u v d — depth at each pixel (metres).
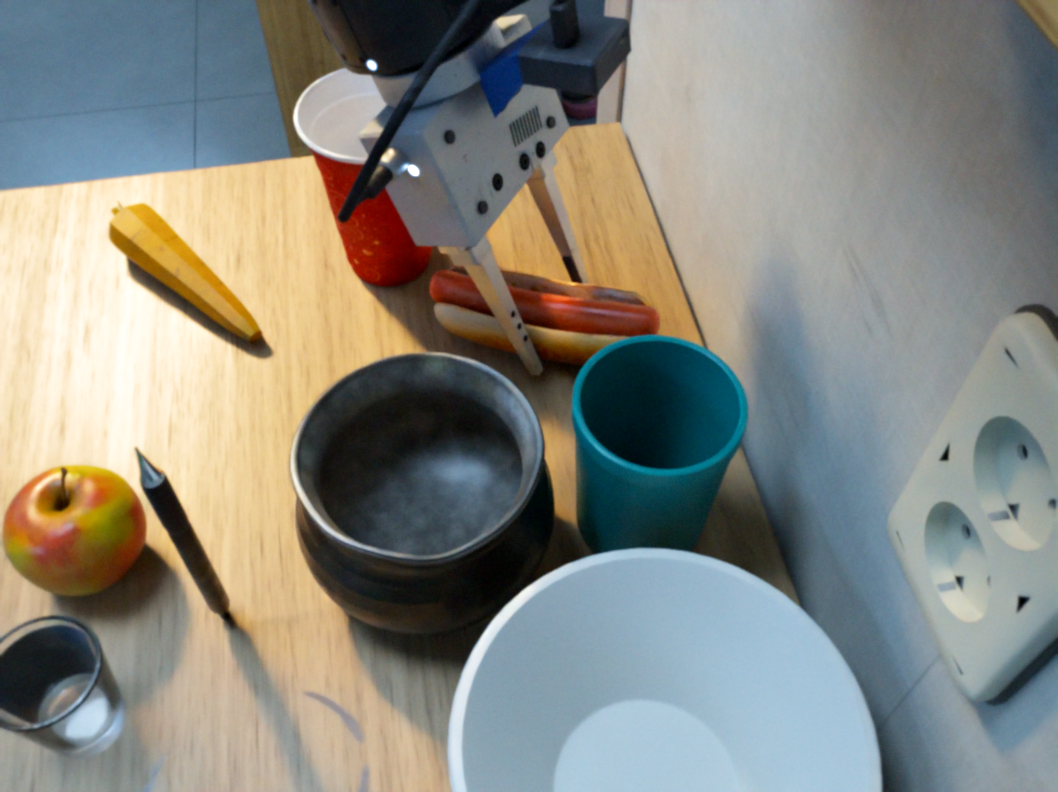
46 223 0.639
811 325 0.441
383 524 0.496
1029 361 0.274
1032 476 0.294
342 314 0.596
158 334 0.586
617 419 0.495
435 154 0.447
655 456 0.521
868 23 0.354
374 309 0.599
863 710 0.386
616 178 0.669
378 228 0.563
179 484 0.526
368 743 0.447
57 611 0.483
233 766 0.441
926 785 0.395
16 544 0.448
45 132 1.921
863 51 0.361
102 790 0.434
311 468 0.443
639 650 0.444
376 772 0.440
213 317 0.578
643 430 0.506
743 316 0.526
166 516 0.398
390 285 0.608
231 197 0.655
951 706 0.366
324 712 0.455
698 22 0.530
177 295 0.604
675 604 0.432
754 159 0.479
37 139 1.909
